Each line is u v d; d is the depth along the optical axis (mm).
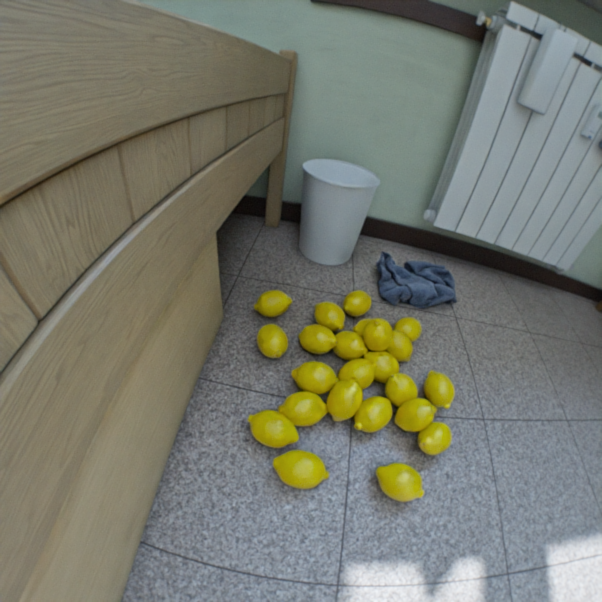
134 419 277
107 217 162
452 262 923
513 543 298
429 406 423
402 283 713
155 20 124
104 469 214
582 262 830
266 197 928
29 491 97
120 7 94
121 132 142
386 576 280
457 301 763
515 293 846
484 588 252
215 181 329
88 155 125
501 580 257
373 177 714
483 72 485
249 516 339
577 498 339
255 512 345
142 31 118
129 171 172
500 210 681
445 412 498
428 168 763
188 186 263
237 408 470
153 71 147
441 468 412
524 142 531
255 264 771
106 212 160
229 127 339
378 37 528
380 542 320
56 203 115
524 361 613
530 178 590
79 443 146
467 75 542
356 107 679
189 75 192
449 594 252
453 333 664
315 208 691
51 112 87
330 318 586
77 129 107
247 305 656
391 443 447
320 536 326
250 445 424
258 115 454
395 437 456
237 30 555
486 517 338
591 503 327
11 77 62
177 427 418
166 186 231
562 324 755
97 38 92
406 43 524
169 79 168
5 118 67
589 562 251
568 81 392
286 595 257
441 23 457
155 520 308
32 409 106
